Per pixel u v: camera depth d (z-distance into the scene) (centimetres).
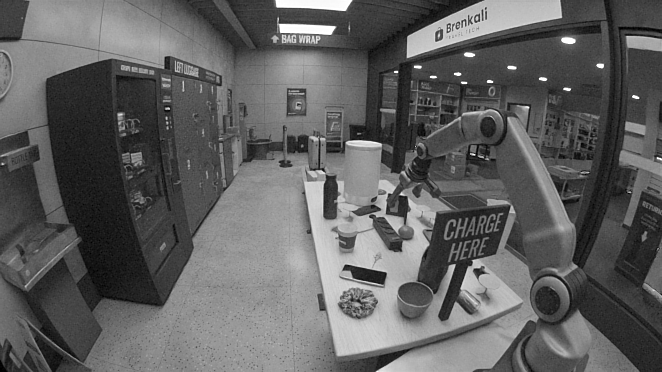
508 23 191.1
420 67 607.0
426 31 355.5
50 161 97.3
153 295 143.0
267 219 313.5
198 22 350.5
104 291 134.4
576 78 340.1
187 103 229.0
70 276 92.4
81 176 108.3
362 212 121.8
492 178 541.5
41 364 39.8
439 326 54.4
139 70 124.8
